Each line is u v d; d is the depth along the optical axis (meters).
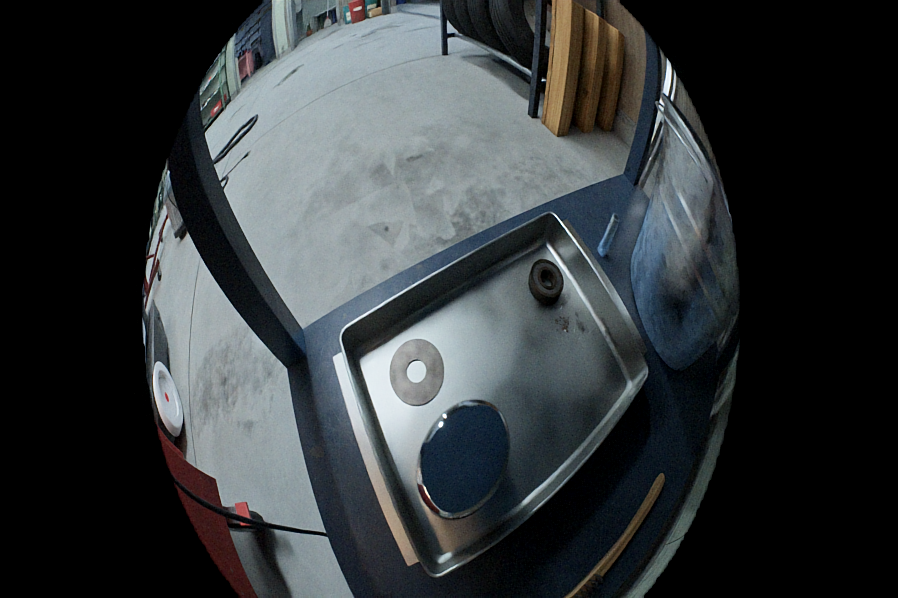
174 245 0.798
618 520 0.205
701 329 0.184
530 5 0.665
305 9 2.893
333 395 0.290
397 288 0.345
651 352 0.289
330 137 0.853
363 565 0.210
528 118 0.853
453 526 0.228
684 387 0.256
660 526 0.174
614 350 0.292
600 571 0.171
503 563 0.209
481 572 0.206
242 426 0.433
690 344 0.214
